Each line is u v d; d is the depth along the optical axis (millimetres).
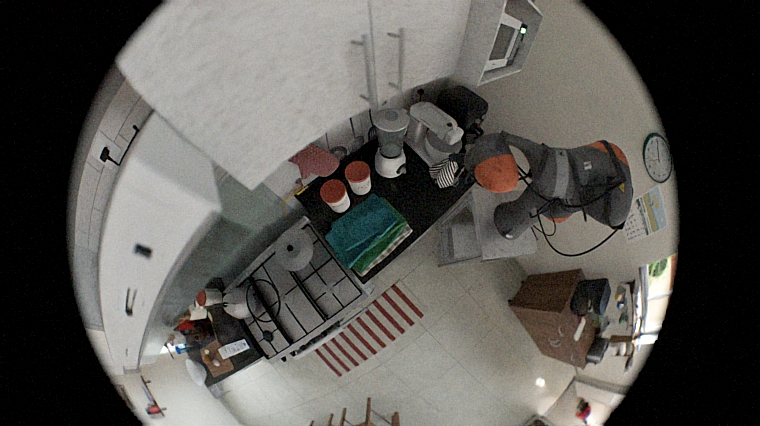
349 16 144
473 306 1518
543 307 899
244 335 753
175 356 878
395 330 1514
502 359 1270
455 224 1634
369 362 1427
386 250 857
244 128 209
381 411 1208
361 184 843
